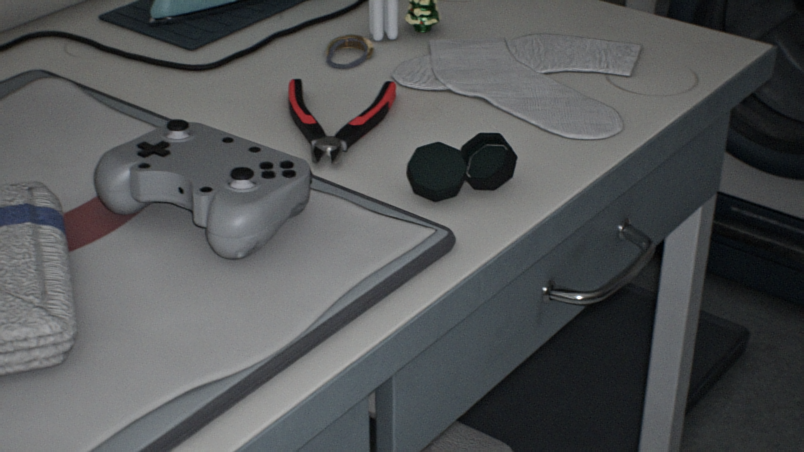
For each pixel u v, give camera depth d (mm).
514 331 1073
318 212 1001
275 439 812
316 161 1083
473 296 963
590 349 2322
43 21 1366
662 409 1540
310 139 1115
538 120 1160
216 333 865
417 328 911
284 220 952
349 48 1306
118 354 846
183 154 984
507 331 1062
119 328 871
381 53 1296
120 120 1136
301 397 829
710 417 2217
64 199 1019
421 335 919
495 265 975
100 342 857
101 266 936
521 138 1138
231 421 808
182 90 1221
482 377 1052
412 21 1327
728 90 1246
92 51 1299
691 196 1300
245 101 1201
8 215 921
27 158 1077
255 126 1157
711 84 1235
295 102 1164
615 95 1214
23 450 764
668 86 1231
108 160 974
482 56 1272
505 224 1013
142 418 792
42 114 1147
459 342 1001
